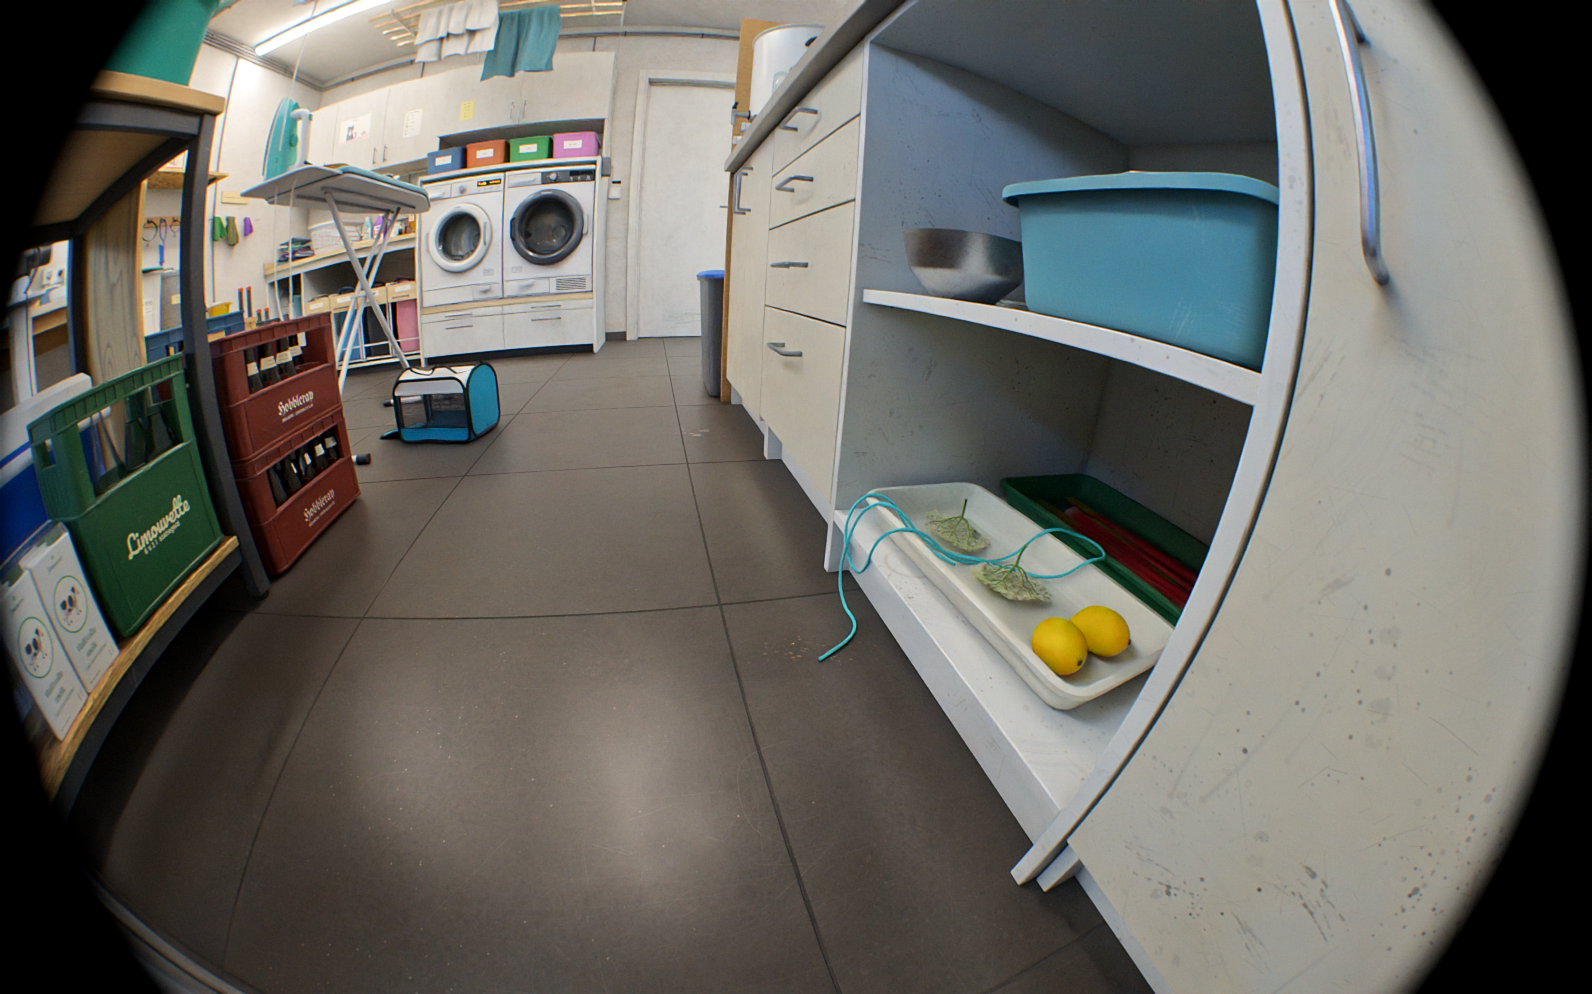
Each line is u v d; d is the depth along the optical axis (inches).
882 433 30.16
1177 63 12.84
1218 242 8.28
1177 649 8.84
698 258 141.97
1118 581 22.81
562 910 11.62
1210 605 8.05
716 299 70.13
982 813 16.46
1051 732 15.05
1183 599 21.03
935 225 25.67
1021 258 19.67
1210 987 4.54
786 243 38.28
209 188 43.83
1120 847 9.33
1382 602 3.98
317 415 29.75
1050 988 8.98
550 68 74.40
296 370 27.30
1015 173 25.33
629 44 103.92
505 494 40.84
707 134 126.22
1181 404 26.87
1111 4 10.79
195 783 8.12
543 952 9.94
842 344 28.37
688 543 35.64
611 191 121.81
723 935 11.80
